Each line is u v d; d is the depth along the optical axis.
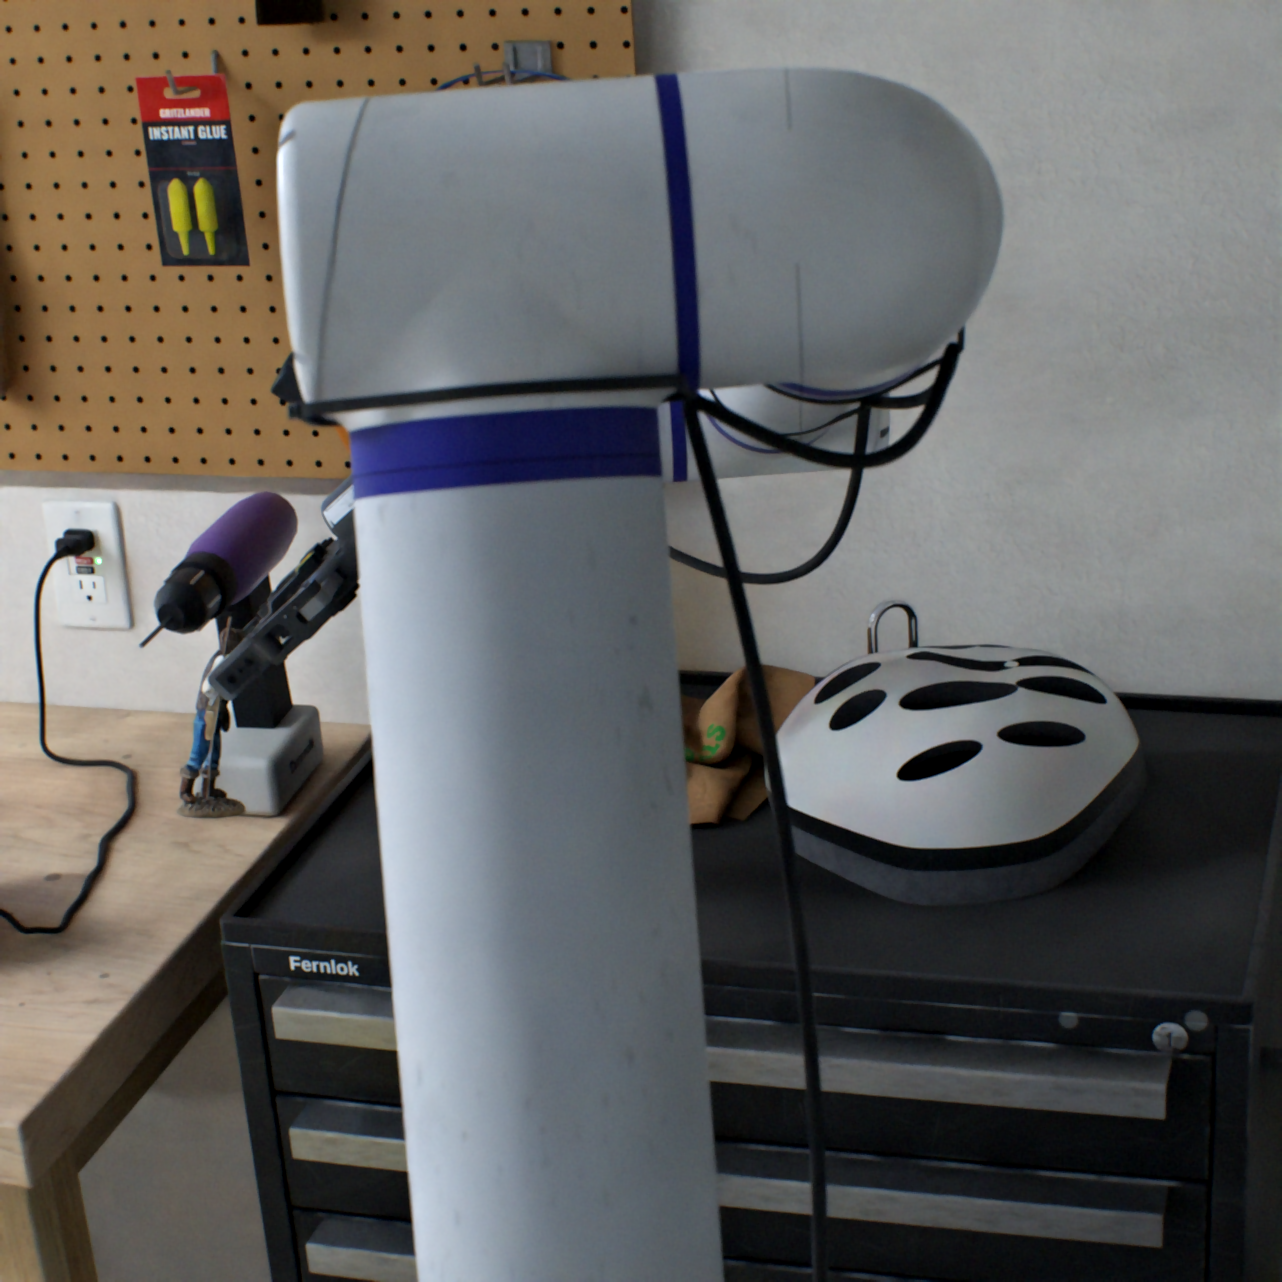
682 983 1.023
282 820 2.135
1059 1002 1.678
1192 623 2.072
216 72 2.091
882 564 2.124
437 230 0.983
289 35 2.069
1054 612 2.100
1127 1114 1.656
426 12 2.032
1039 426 2.047
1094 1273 1.746
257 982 1.846
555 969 0.992
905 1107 1.737
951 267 1.008
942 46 1.960
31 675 2.385
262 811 2.137
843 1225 1.785
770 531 2.140
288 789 2.154
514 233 0.984
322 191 0.985
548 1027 0.993
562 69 2.020
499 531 0.988
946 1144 1.739
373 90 2.067
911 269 0.999
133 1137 2.552
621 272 0.988
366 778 2.056
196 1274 2.595
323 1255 1.872
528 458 0.988
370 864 1.919
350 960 1.813
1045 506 2.070
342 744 2.264
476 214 0.984
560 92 1.012
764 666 2.006
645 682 1.012
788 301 0.996
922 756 1.801
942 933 1.773
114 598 2.325
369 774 2.061
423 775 1.003
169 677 2.345
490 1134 0.998
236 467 2.223
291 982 1.833
